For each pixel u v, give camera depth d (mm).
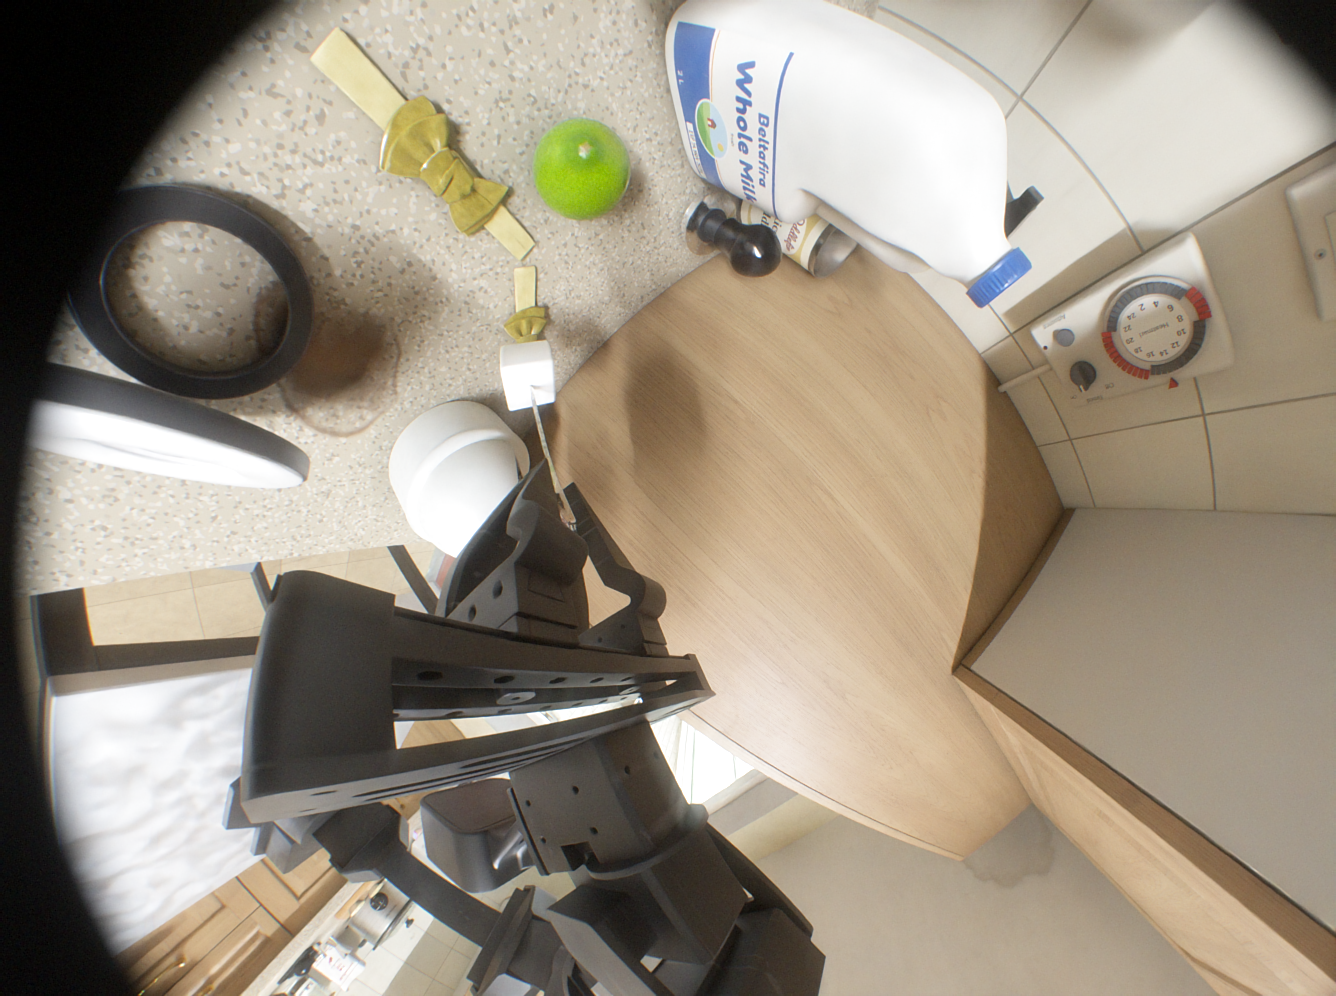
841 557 262
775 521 252
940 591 277
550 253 91
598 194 57
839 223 106
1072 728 136
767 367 224
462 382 114
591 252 111
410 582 292
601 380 213
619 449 229
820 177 64
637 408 223
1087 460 198
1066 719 146
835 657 281
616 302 171
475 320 90
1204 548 82
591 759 54
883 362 228
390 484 105
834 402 234
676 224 131
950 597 280
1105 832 107
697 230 141
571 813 50
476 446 126
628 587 101
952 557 271
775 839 1067
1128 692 109
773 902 63
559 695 70
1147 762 71
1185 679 71
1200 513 90
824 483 248
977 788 366
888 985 329
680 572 254
